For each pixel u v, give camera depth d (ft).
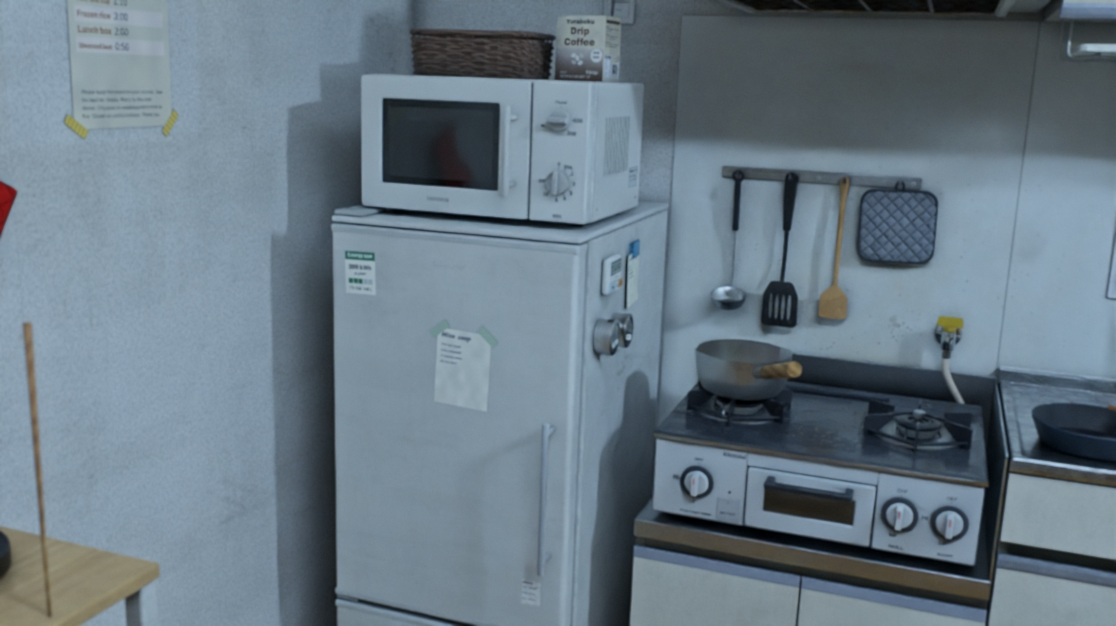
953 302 7.096
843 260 7.298
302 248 6.980
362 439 6.513
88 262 5.222
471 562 6.405
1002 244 6.921
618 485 7.096
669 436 6.225
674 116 7.530
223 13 5.979
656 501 6.351
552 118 5.802
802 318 7.472
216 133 6.034
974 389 7.123
